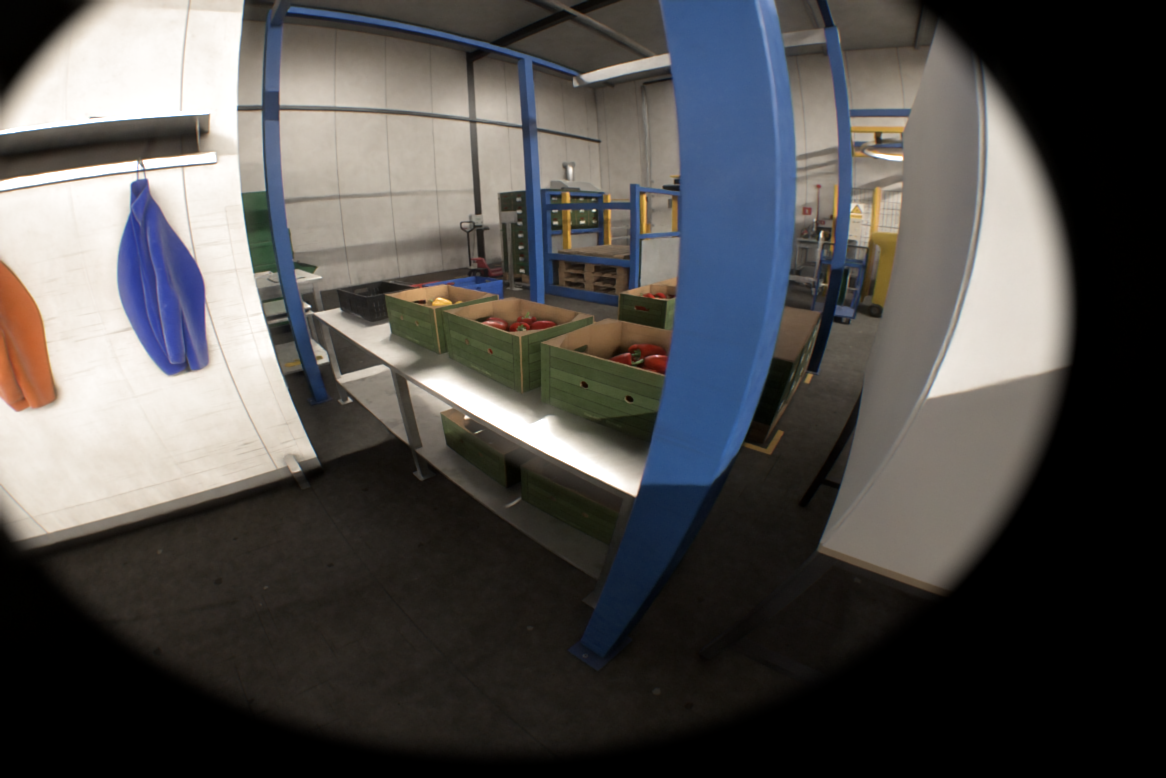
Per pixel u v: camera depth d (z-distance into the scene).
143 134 0.814
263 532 1.152
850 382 2.111
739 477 1.414
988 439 0.215
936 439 0.263
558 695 0.553
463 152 7.375
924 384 0.281
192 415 1.172
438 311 1.378
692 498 0.377
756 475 1.404
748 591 0.812
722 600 0.802
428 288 1.775
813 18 3.653
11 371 0.628
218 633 0.648
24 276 0.693
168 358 0.998
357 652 0.679
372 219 6.581
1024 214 0.166
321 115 5.364
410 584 0.976
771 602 0.457
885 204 5.269
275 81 1.617
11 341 0.646
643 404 0.791
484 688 0.583
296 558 1.042
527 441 0.847
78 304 0.838
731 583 0.863
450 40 2.222
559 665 0.653
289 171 5.368
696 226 0.307
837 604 0.656
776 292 0.289
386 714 0.483
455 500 1.441
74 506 0.832
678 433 0.377
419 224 7.224
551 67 2.869
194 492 1.189
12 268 0.660
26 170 0.616
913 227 0.544
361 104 5.727
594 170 10.124
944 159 0.301
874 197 3.707
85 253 0.825
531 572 1.035
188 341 1.049
